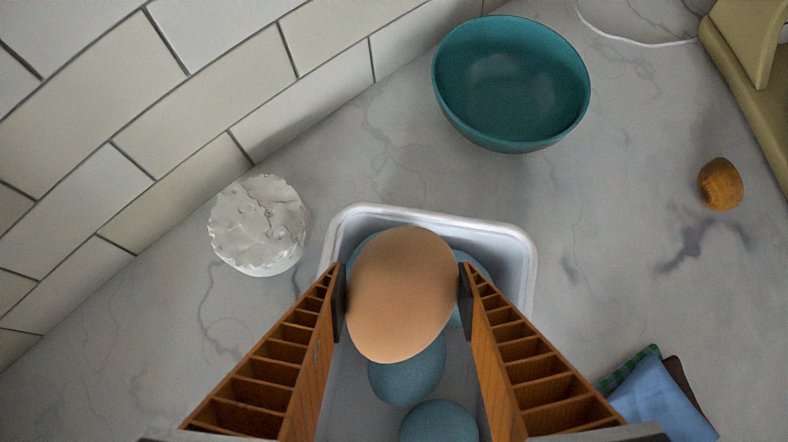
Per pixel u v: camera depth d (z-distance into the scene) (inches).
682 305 14.98
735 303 14.78
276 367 4.65
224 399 3.99
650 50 18.91
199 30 10.94
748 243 15.53
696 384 13.93
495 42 17.64
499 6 19.74
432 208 16.85
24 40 7.59
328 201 17.17
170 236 17.07
